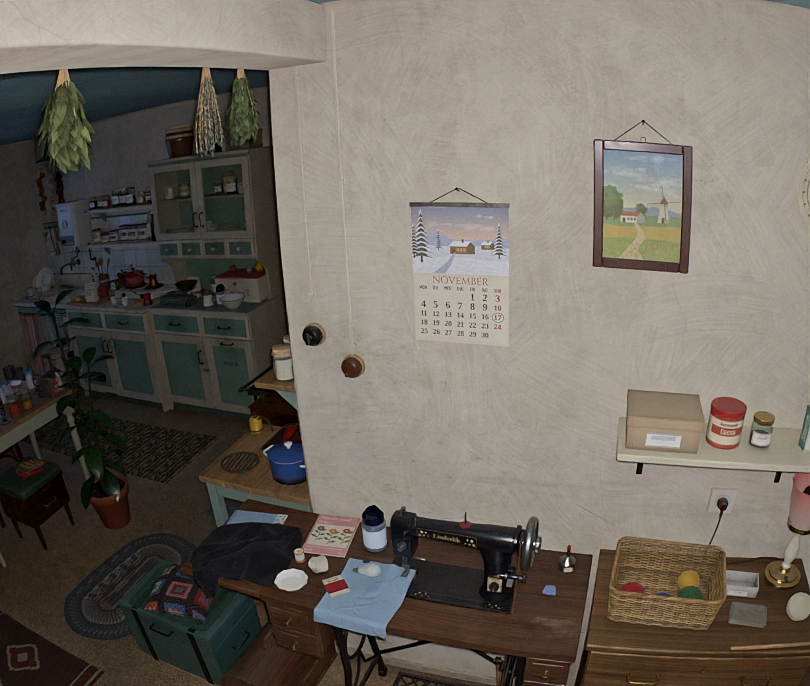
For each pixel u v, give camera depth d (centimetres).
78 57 83.6
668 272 143.4
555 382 163.8
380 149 156.8
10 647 212.3
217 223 444.4
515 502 181.1
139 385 458.0
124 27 81.8
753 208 130.0
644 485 165.3
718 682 129.6
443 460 184.0
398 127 153.1
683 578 148.7
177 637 205.0
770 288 135.0
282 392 205.2
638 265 143.9
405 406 181.7
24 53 68.0
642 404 145.7
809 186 121.4
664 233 139.7
